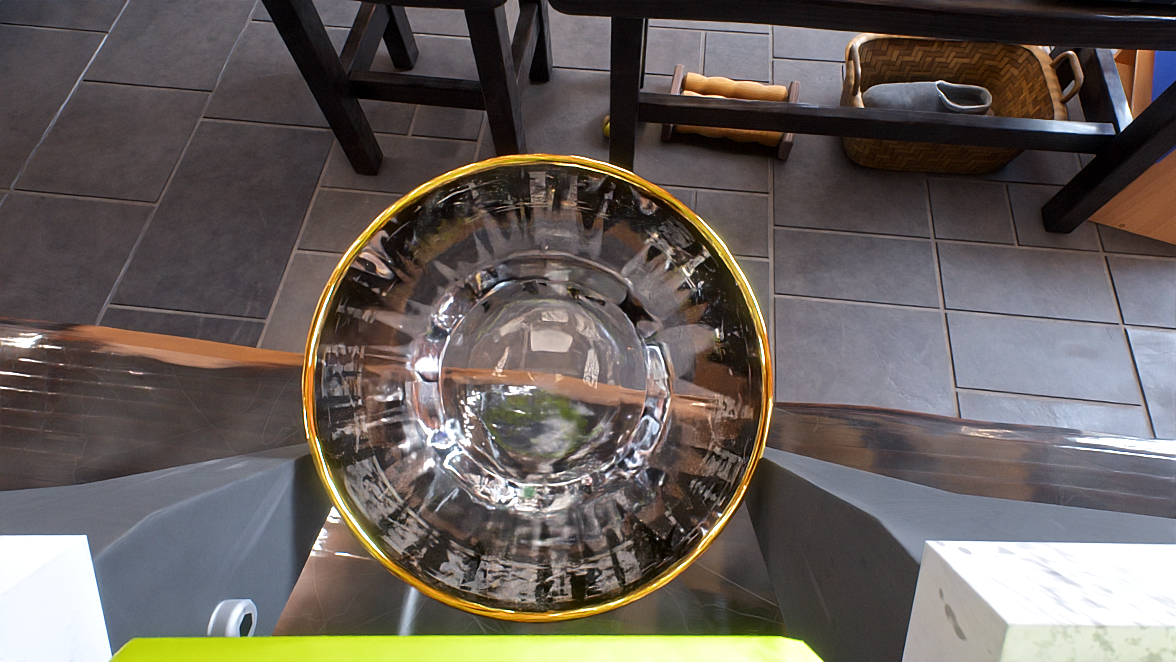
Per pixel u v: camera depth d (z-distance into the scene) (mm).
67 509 62
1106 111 1022
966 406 996
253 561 81
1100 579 52
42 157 1238
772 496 98
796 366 1028
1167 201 1052
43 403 229
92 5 1423
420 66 1332
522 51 1086
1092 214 1076
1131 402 995
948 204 1162
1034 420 985
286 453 97
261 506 83
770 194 1181
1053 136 1004
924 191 1179
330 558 205
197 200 1189
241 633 73
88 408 228
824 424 222
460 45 1358
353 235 1151
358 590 200
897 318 1063
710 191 1186
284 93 1304
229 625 72
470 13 850
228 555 75
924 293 1083
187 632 67
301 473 95
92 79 1326
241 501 78
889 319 1063
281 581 89
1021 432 221
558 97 1290
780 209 1163
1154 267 1098
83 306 1095
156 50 1361
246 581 79
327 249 1139
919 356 1033
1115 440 220
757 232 1142
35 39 1378
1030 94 1157
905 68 1228
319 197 1188
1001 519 66
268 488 85
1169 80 1028
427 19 1393
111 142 1252
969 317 1062
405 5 811
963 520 65
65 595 51
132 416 226
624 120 997
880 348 1040
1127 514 69
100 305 1095
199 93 1306
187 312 1091
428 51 1351
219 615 72
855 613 69
